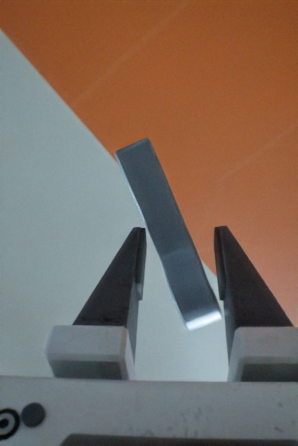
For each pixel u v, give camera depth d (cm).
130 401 9.6
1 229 27.9
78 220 27.4
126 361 11.0
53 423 9.3
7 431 9.2
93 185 26.1
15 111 23.6
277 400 9.3
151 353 34.2
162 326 32.5
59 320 32.4
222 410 9.3
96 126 24.0
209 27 21.1
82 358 10.7
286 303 31.0
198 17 20.8
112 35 21.4
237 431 8.9
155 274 29.7
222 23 20.9
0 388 10.2
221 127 23.9
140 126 24.0
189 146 24.6
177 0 20.4
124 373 11.2
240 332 10.9
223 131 24.0
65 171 25.6
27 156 25.1
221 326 32.4
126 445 8.0
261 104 23.1
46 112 23.6
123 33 21.3
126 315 12.2
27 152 25.0
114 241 28.3
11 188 26.3
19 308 31.8
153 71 22.3
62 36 21.4
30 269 29.7
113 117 23.7
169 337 33.1
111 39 21.5
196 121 23.7
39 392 10.0
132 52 21.8
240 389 9.7
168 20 20.9
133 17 20.9
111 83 22.7
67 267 29.5
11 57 22.0
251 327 11.0
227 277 13.6
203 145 24.5
